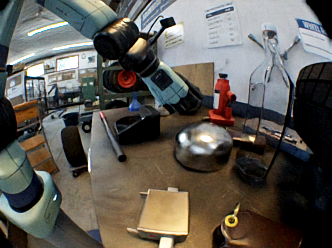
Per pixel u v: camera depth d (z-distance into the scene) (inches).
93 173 6.84
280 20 6.26
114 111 23.18
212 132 7.23
